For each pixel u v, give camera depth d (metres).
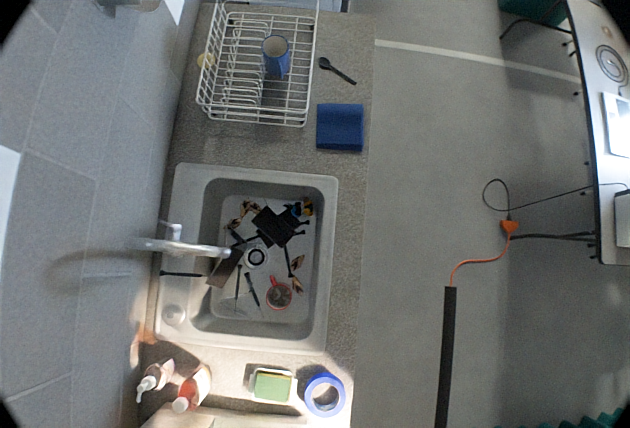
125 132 0.716
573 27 1.304
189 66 1.001
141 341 0.877
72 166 0.551
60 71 0.483
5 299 0.412
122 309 0.769
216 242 1.091
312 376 0.887
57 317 0.535
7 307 0.416
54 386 0.520
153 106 0.833
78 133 0.556
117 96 0.664
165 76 0.877
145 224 0.861
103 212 0.664
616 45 1.304
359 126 0.980
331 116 0.974
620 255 1.151
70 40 0.490
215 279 1.033
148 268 0.899
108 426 0.702
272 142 0.976
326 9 1.149
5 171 0.397
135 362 0.844
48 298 0.511
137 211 0.812
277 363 0.889
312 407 0.840
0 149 0.382
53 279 0.522
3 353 0.400
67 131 0.525
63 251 0.546
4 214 0.403
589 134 1.276
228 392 0.872
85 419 0.611
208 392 0.870
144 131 0.803
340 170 0.972
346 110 0.974
